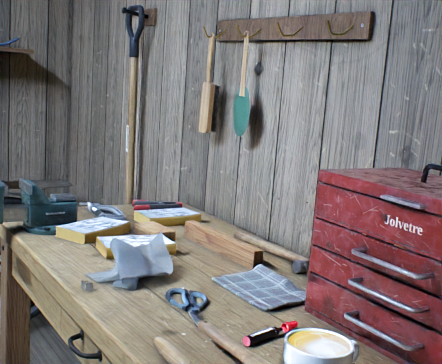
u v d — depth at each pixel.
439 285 0.953
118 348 1.026
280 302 1.243
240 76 1.887
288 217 1.709
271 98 1.757
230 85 1.936
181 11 2.191
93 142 2.981
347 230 1.122
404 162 1.351
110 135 2.794
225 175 1.978
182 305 1.196
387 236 1.045
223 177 1.989
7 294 1.833
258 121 1.815
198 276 1.403
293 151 1.680
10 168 3.150
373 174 1.168
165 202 2.054
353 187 1.107
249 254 1.482
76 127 3.184
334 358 0.891
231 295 1.297
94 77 2.941
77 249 1.539
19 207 1.641
